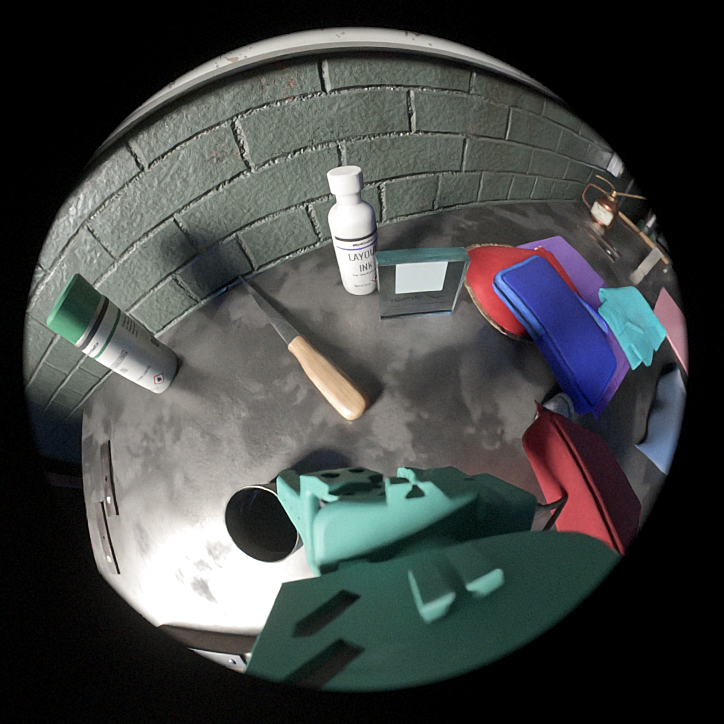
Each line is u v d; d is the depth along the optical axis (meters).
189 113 0.094
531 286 0.188
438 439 0.190
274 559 0.125
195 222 0.209
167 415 0.228
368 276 0.236
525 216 0.324
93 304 0.120
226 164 0.169
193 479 0.192
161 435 0.217
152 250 0.200
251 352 0.250
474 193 0.330
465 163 0.266
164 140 0.103
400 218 0.342
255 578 0.143
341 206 0.170
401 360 0.225
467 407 0.198
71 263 0.121
